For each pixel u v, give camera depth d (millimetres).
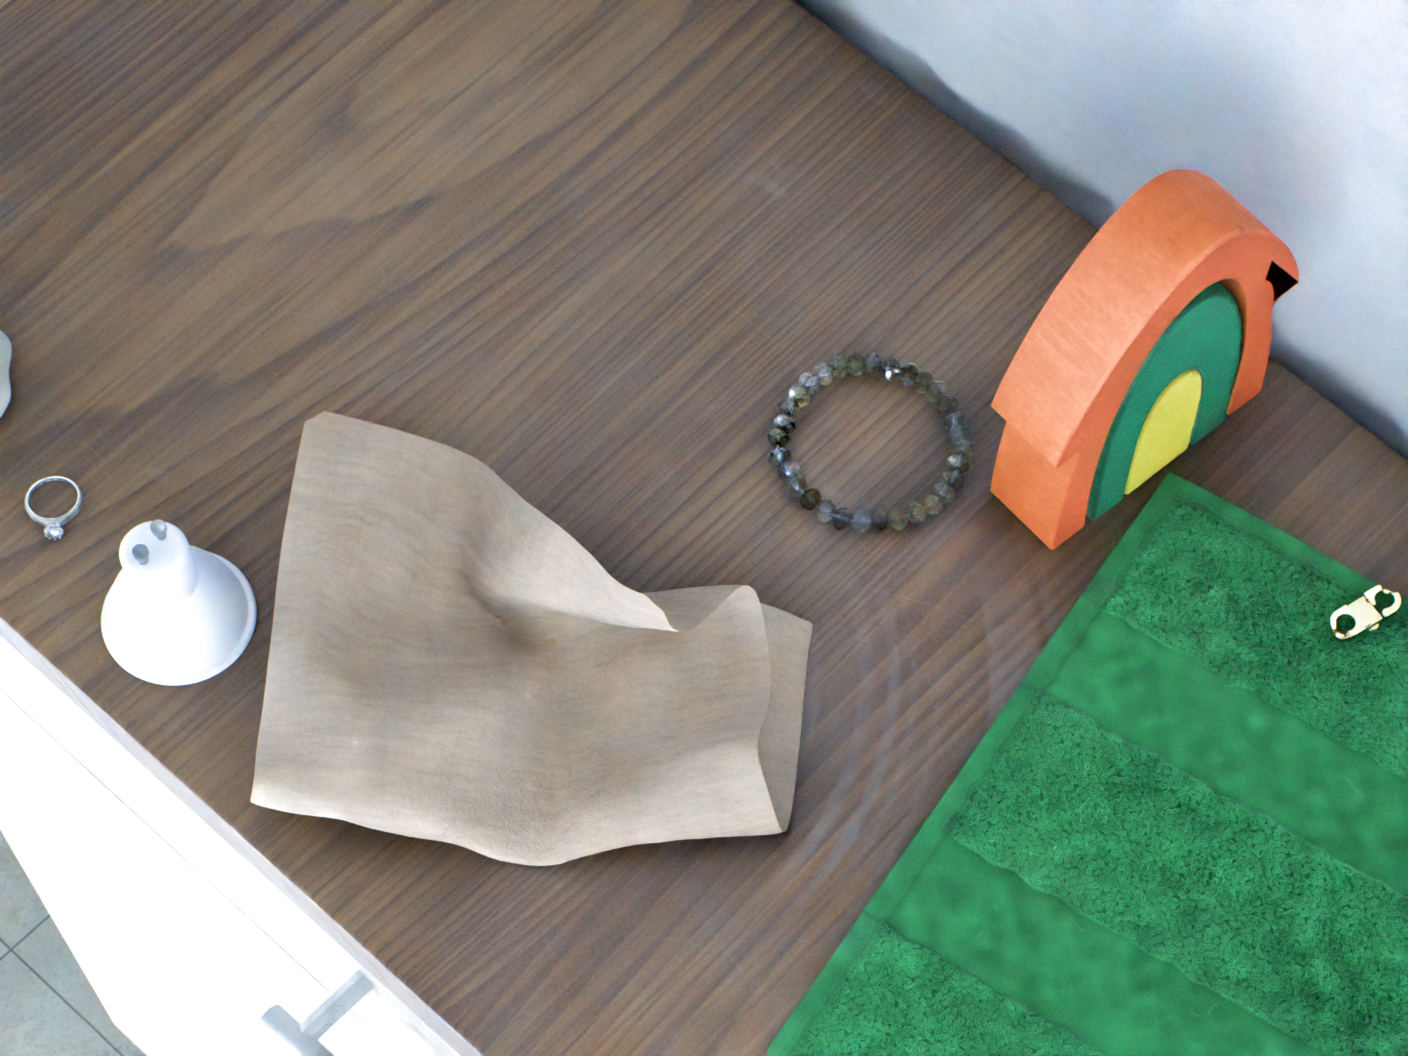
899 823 929
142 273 1008
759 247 1013
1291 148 929
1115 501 971
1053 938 910
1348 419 987
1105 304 878
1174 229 869
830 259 1011
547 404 988
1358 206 926
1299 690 943
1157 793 929
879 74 1041
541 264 1010
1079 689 943
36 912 1913
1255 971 906
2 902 1916
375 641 928
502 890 920
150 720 943
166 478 977
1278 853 921
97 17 1049
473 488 947
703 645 932
